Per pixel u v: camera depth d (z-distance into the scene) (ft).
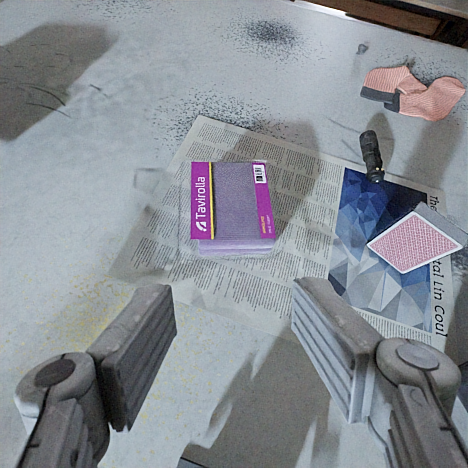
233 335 0.936
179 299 0.969
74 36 1.629
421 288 1.080
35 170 1.164
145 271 1.004
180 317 0.946
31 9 1.716
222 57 1.673
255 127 1.414
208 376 0.870
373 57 1.843
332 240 1.142
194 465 0.754
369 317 1.005
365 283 1.066
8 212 1.062
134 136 1.306
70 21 1.696
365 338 0.204
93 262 1.004
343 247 1.131
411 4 4.238
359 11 4.665
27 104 1.337
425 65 1.859
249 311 0.974
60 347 0.866
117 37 1.666
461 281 1.117
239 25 1.866
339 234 1.158
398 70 1.695
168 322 0.310
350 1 4.589
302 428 0.829
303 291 0.291
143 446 0.772
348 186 1.286
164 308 0.293
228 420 0.821
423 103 1.624
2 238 1.012
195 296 0.980
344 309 0.247
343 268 1.087
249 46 1.758
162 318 0.290
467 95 1.741
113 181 1.176
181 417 0.813
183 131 1.352
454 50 1.992
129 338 0.222
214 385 0.860
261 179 1.070
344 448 0.816
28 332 0.876
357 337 0.206
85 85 1.440
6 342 0.857
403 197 1.288
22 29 1.611
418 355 0.182
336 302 0.259
